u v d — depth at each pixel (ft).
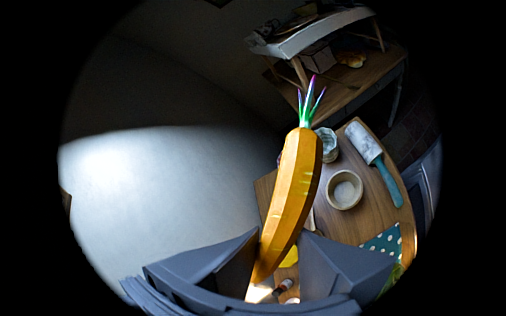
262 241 0.223
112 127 0.482
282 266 0.713
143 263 0.281
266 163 2.164
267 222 0.236
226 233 0.863
